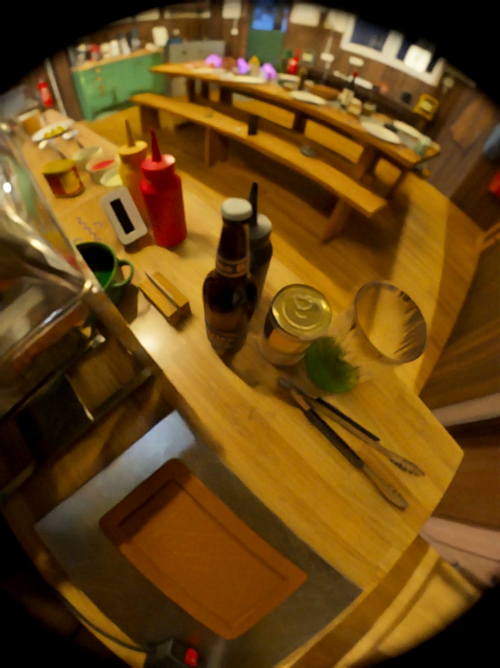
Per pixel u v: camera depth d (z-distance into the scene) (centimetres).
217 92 306.2
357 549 26.9
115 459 28.5
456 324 146.8
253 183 20.5
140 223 40.1
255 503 28.1
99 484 26.9
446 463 32.4
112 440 30.4
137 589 21.7
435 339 144.1
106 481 27.2
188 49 221.4
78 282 14.1
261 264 28.0
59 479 27.1
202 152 204.2
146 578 22.6
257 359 36.8
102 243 34.4
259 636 20.1
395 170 238.2
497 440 68.2
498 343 84.3
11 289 10.8
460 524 55.3
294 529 28.0
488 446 70.7
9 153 17.9
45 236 12.9
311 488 30.3
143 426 31.7
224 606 21.2
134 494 26.1
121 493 26.8
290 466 31.4
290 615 21.7
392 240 177.1
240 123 151.1
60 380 31.2
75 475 27.8
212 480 28.8
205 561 23.6
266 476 30.6
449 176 212.4
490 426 74.5
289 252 157.7
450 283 168.0
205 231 45.8
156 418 32.3
